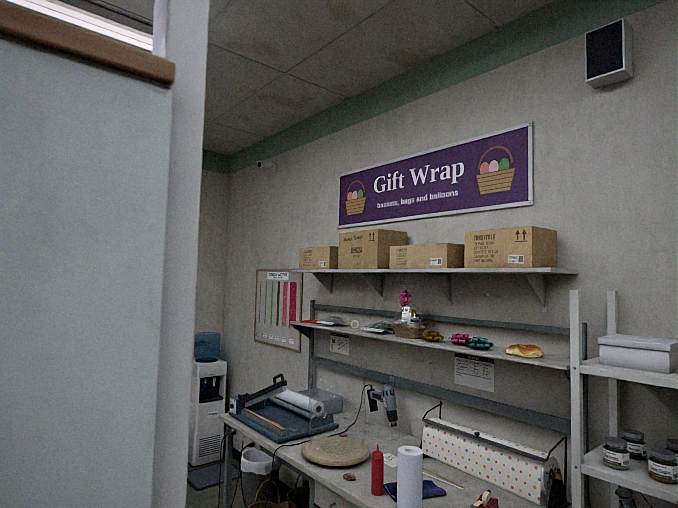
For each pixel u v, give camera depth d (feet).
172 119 1.308
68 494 1.033
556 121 6.644
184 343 1.307
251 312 13.768
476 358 7.450
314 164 11.577
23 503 0.977
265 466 10.396
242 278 14.393
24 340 0.989
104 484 1.083
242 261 14.469
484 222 7.500
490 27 7.541
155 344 1.175
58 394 1.028
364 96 10.164
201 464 13.435
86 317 1.071
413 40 8.006
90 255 1.081
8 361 0.969
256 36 8.006
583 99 6.358
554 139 6.651
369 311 9.361
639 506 5.521
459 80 8.091
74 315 1.054
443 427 6.883
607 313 5.767
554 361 5.851
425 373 8.283
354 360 9.866
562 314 6.399
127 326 1.131
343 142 10.673
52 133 1.038
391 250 7.986
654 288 5.541
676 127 5.468
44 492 1.003
